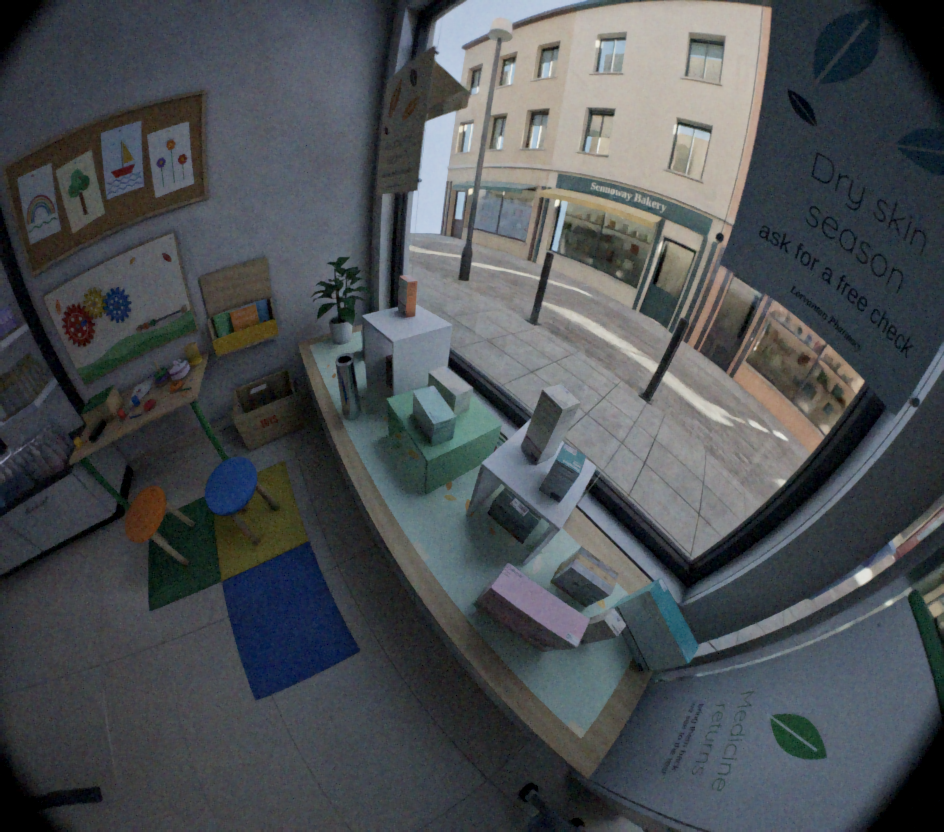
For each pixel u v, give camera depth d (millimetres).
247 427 1096
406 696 561
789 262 136
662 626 335
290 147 714
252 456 1160
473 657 415
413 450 836
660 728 263
